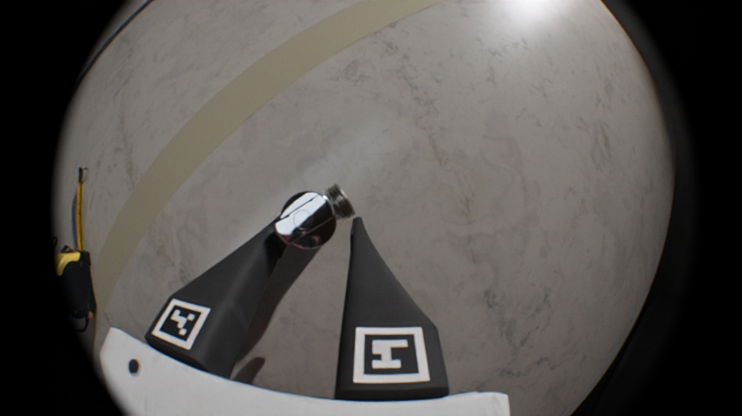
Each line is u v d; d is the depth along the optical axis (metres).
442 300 0.175
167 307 0.064
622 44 0.255
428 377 0.054
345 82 0.176
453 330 0.175
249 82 0.167
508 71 0.195
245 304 0.085
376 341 0.065
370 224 0.172
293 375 0.159
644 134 0.232
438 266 0.176
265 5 0.172
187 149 0.159
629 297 0.207
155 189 0.154
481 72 0.190
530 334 0.183
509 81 0.194
